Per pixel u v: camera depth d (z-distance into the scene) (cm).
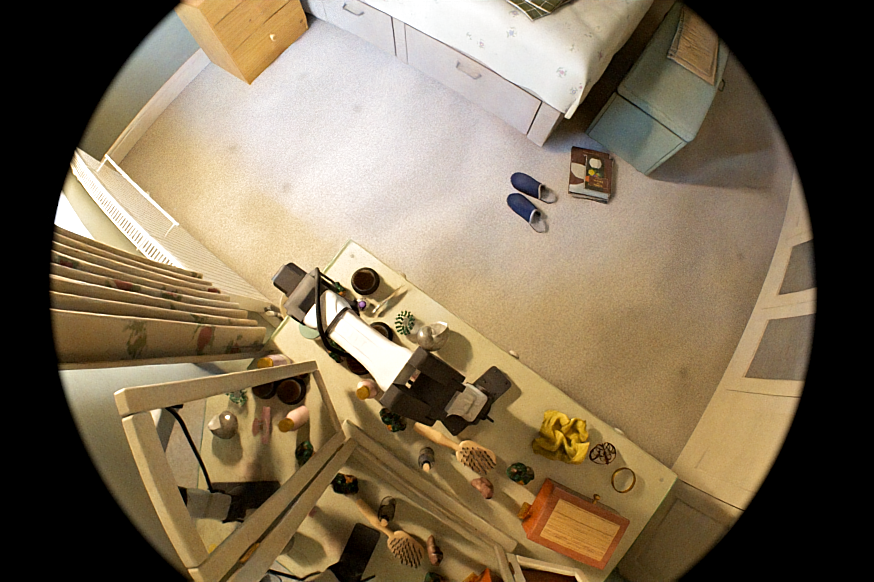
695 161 179.5
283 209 172.2
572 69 117.8
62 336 31.5
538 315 164.5
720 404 145.7
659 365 161.0
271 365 75.8
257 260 167.8
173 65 169.3
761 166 180.6
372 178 175.3
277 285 60.4
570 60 116.1
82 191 107.9
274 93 183.7
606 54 123.6
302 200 173.1
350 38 190.3
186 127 180.4
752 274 169.1
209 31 145.2
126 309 45.7
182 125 180.6
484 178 175.8
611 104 149.4
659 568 113.2
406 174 175.8
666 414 157.1
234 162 176.5
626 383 159.5
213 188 174.1
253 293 141.6
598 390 159.0
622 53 191.2
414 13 137.0
